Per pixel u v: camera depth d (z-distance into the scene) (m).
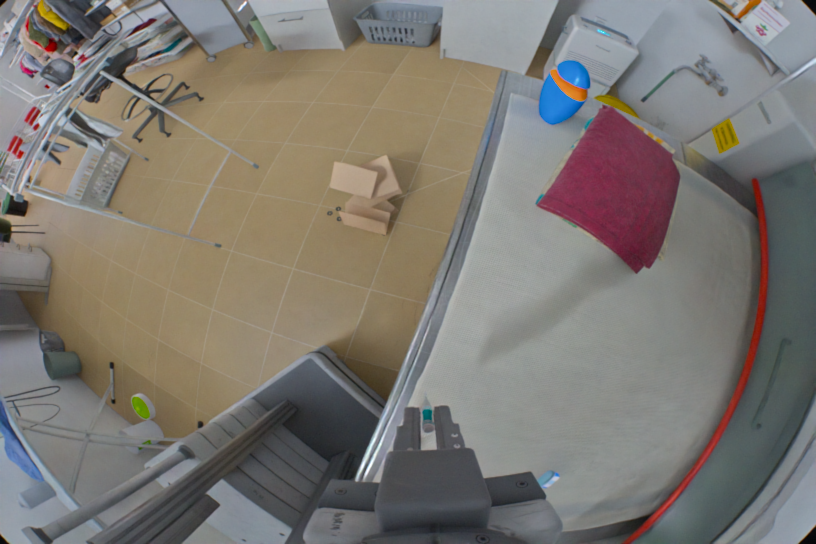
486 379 0.238
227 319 1.099
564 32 0.739
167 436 1.037
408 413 0.174
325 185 1.146
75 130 0.398
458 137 1.149
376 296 1.084
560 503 0.210
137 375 1.086
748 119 0.148
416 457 0.078
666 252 0.242
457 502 0.051
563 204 0.219
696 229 0.242
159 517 0.170
